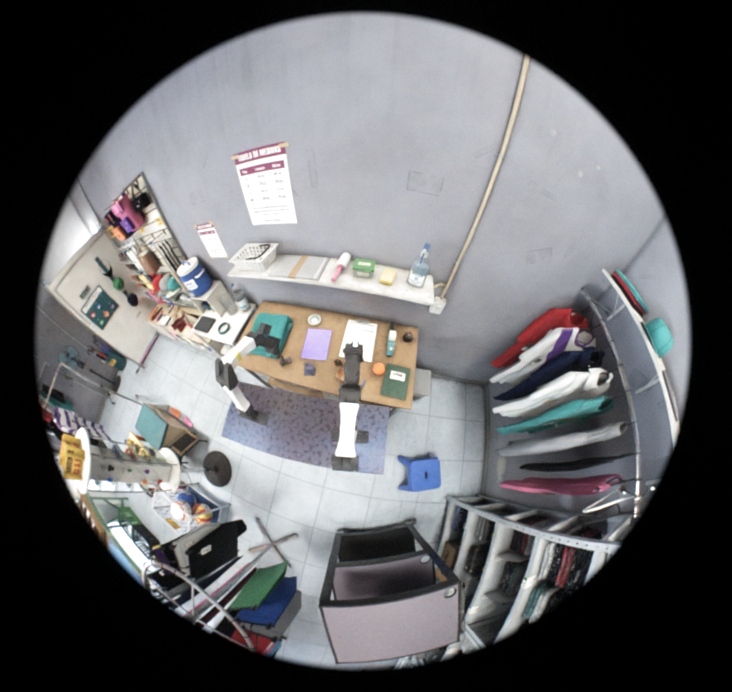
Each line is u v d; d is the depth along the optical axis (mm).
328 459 858
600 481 223
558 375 657
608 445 355
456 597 275
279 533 1081
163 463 652
